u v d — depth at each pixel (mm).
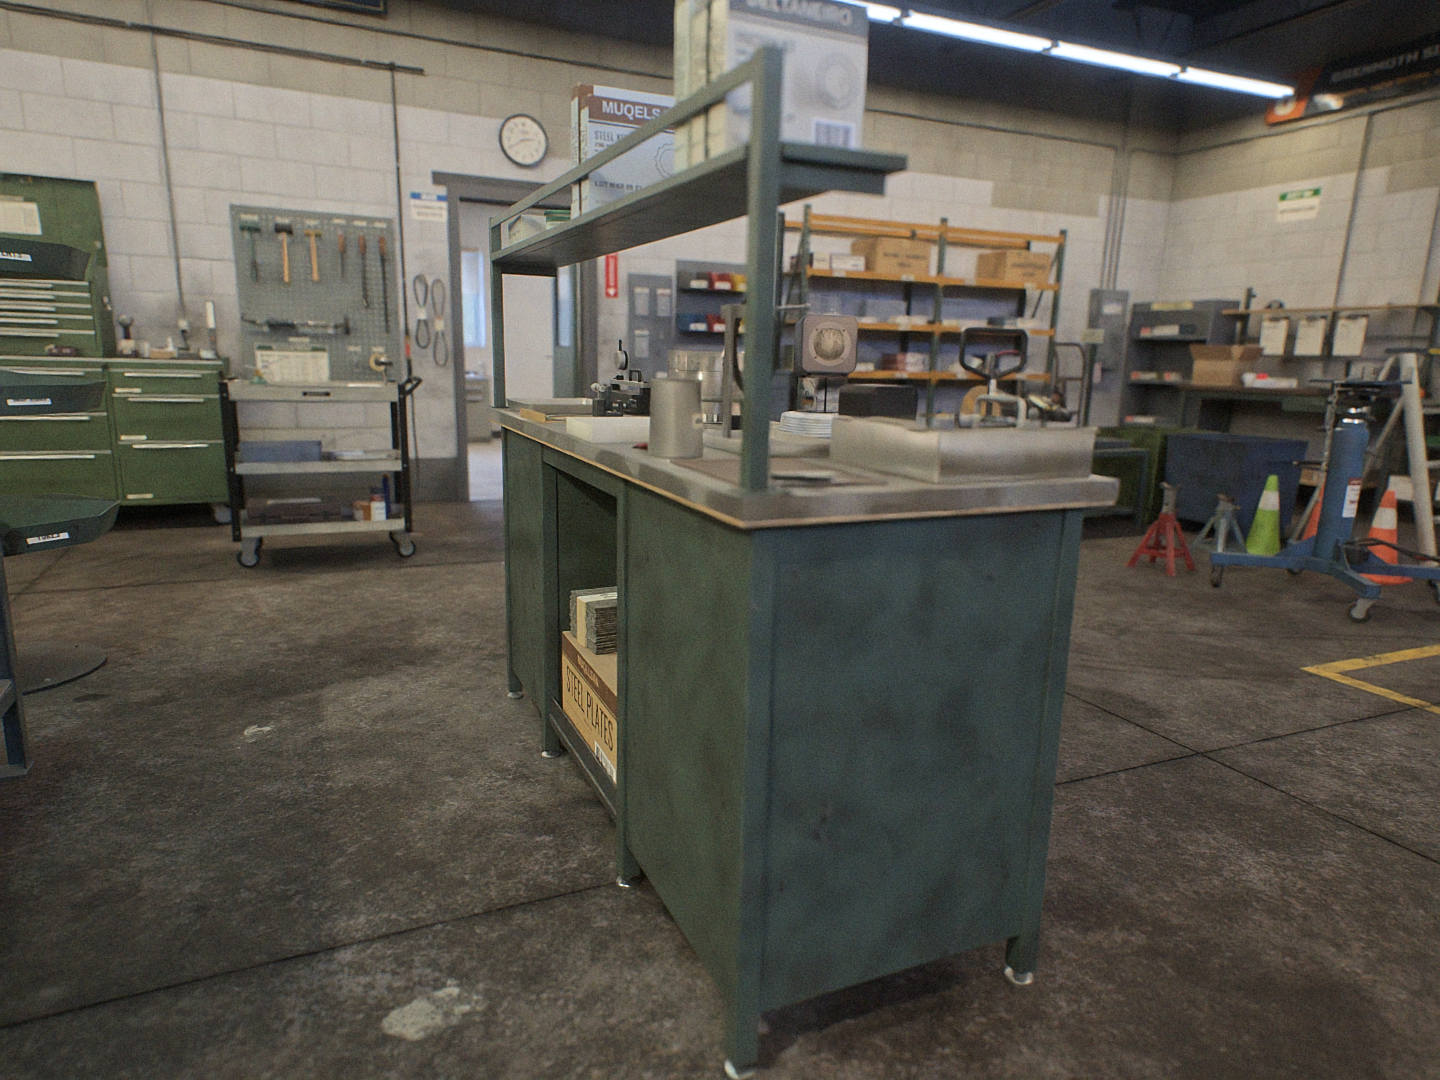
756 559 1221
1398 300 6942
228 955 1648
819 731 1330
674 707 1544
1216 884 1952
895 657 1361
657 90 6470
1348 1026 1553
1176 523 4862
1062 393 6152
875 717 1368
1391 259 6971
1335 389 4115
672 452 1556
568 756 2465
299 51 5506
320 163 5710
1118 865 2011
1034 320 7747
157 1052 1427
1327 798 2357
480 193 6110
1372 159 7054
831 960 1427
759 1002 1384
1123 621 3893
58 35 5091
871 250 7059
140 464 5094
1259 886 1951
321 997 1547
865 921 1441
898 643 1358
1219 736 2723
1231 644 3617
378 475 6209
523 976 1606
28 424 4856
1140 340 8788
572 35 6168
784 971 1392
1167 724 2800
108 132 5258
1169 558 4786
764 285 1128
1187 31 8322
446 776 2335
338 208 5798
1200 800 2322
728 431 1680
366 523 4547
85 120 5207
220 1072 1390
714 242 6866
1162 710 2911
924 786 1436
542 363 10867
